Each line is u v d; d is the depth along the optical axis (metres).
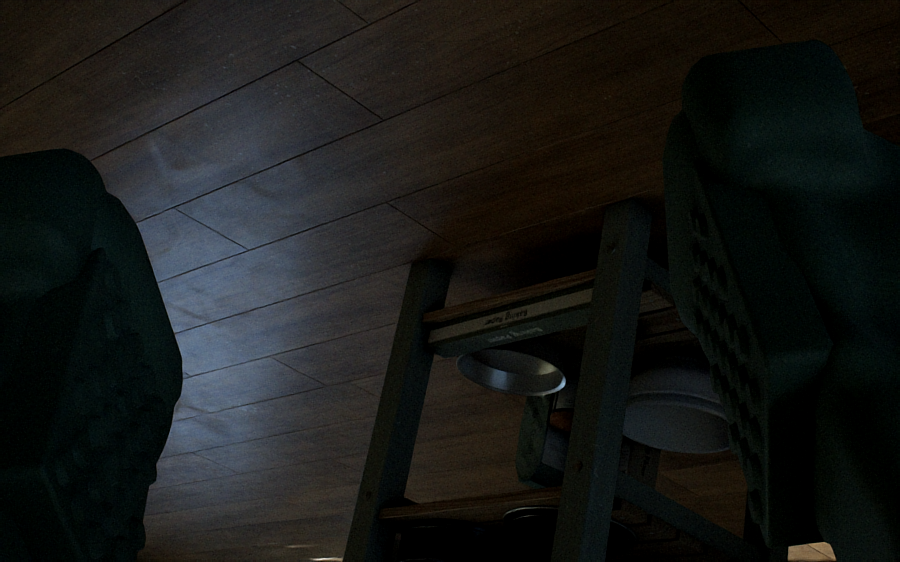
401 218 2.401
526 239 2.392
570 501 1.987
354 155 2.234
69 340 0.115
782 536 0.115
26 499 0.104
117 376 0.123
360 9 1.879
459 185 2.263
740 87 0.123
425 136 2.145
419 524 2.243
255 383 3.272
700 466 3.260
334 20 1.912
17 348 0.115
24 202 0.122
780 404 0.106
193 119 2.219
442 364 2.968
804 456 0.109
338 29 1.930
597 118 2.018
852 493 0.100
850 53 1.784
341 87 2.061
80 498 0.108
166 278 2.807
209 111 2.189
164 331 0.137
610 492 2.005
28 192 0.123
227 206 2.473
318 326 2.897
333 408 3.336
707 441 2.462
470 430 3.310
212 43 2.015
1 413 0.109
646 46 1.844
